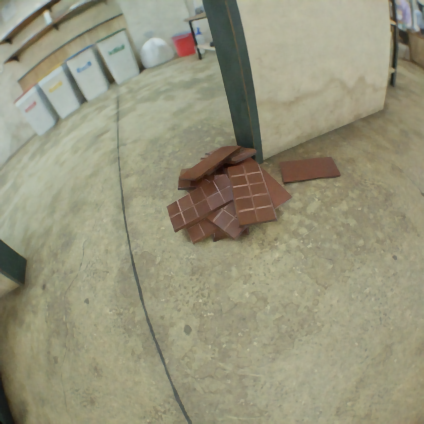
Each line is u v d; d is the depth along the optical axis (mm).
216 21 324
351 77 477
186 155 678
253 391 255
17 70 1251
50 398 239
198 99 956
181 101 990
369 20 325
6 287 465
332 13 307
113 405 253
